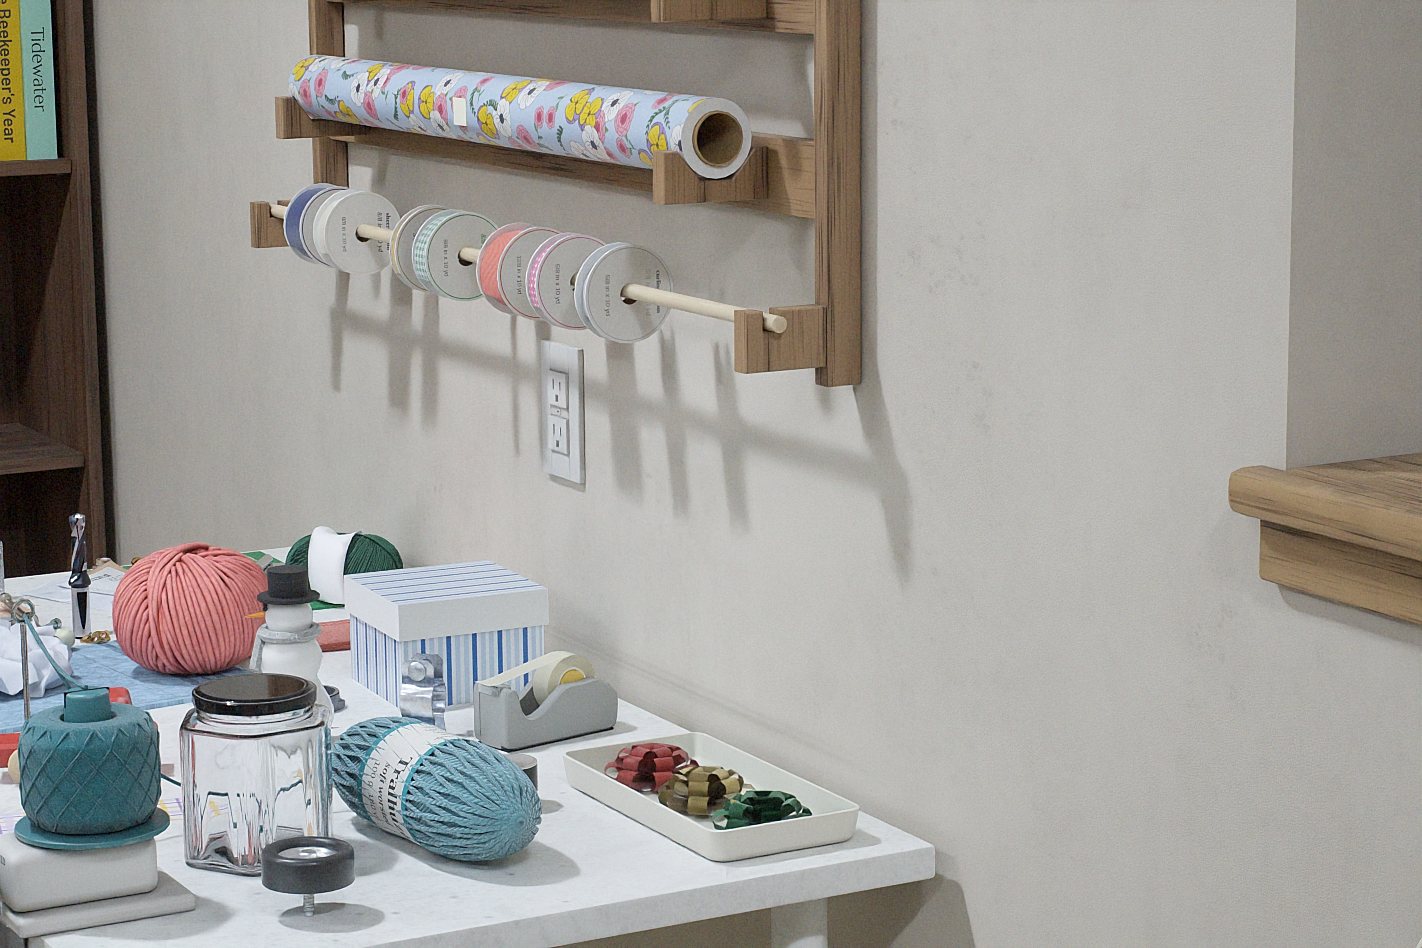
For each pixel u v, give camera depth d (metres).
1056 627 2.102
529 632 2.636
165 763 2.456
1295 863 1.905
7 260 3.969
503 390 2.823
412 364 2.995
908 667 2.269
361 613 2.661
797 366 2.258
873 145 2.246
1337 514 1.795
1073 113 2.032
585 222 2.651
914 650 2.260
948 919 2.254
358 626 2.681
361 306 3.091
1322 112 1.852
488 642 2.622
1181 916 2.010
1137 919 2.053
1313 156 1.854
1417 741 1.799
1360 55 1.859
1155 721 2.015
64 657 2.670
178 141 3.503
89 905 2.074
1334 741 1.863
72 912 2.061
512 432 2.815
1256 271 1.885
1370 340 1.895
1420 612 1.768
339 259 2.868
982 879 2.210
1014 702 2.154
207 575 2.676
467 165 2.846
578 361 2.676
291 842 2.099
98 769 2.049
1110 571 2.043
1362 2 1.854
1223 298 1.915
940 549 2.218
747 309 2.250
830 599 2.357
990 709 2.181
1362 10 1.855
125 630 2.676
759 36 2.371
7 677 2.635
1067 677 2.096
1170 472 1.977
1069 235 2.048
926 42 2.174
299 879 2.055
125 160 3.665
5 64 3.693
